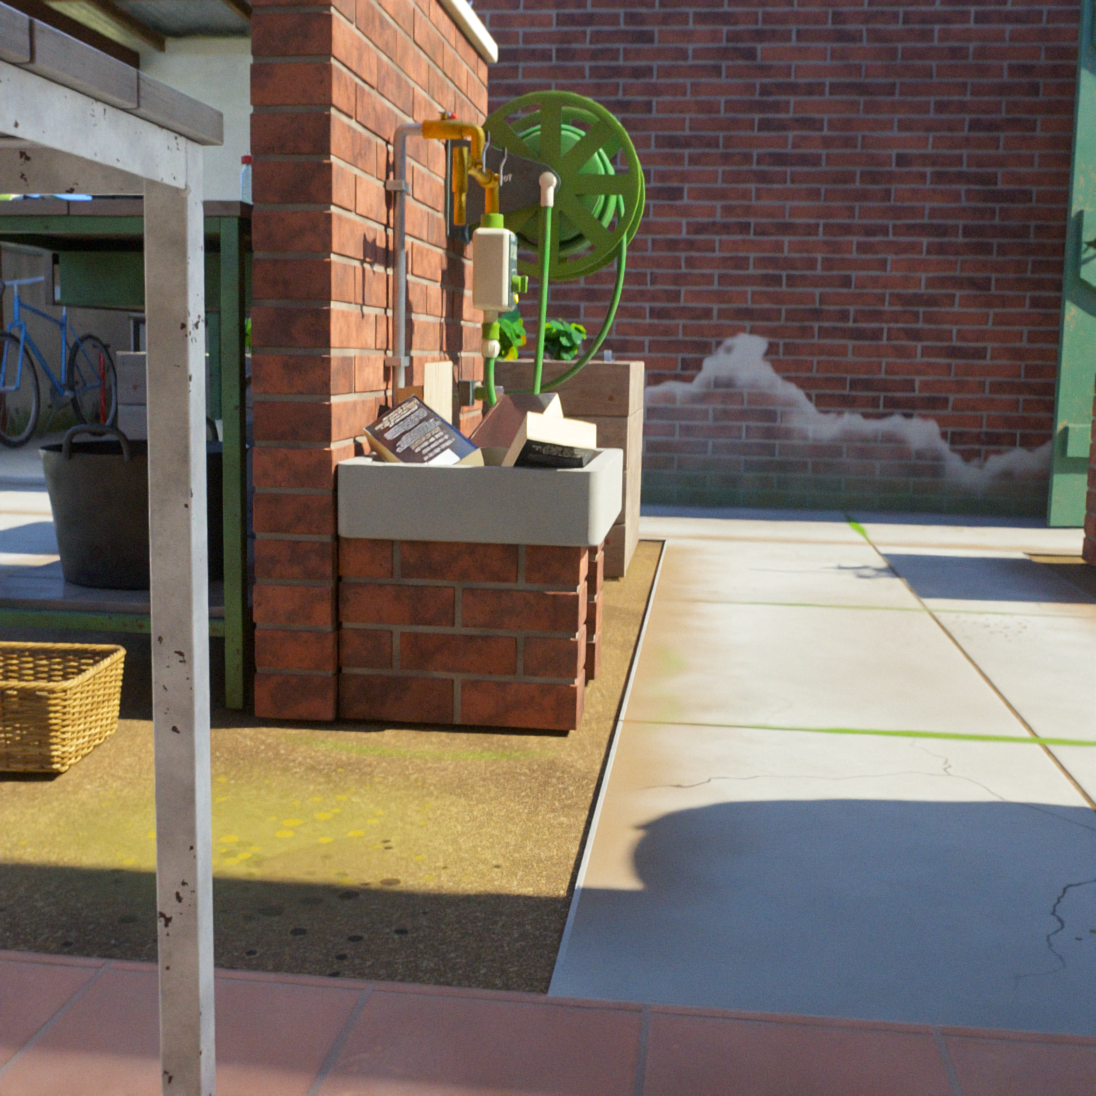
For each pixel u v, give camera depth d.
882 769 1.917
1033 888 1.489
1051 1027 1.175
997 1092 1.069
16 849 1.576
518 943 1.353
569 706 2.081
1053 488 4.738
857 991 1.238
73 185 0.955
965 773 1.905
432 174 2.710
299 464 2.061
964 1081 1.085
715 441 5.298
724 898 1.447
